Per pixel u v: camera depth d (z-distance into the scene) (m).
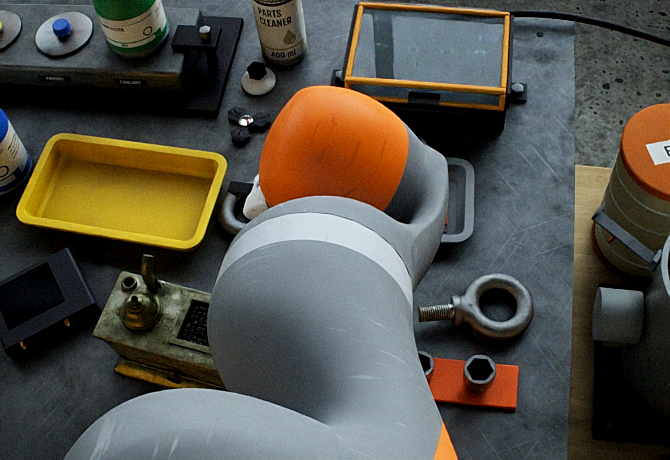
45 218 1.166
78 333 1.080
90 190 1.184
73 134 1.196
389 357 0.522
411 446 0.474
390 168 0.727
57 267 1.095
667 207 1.263
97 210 1.166
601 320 1.213
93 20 1.278
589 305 1.442
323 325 0.529
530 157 1.165
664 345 1.164
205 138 1.219
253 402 0.441
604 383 1.345
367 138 0.712
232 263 0.584
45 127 1.252
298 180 0.703
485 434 0.979
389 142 0.727
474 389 0.978
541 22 1.287
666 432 1.296
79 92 1.265
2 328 1.056
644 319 1.208
